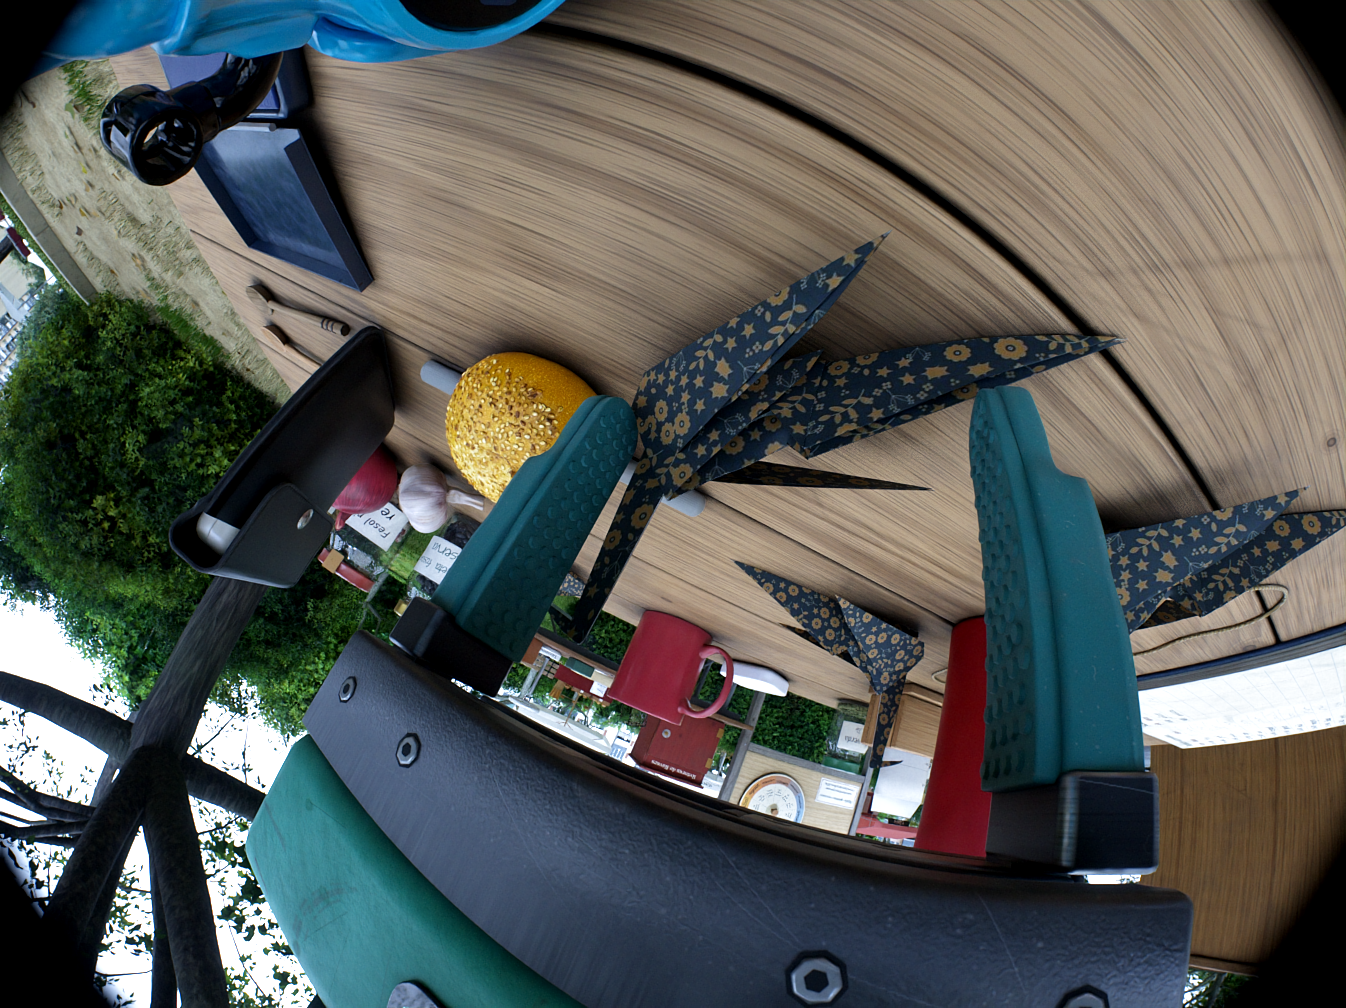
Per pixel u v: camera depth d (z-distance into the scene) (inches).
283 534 5.97
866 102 2.06
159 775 45.12
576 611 3.72
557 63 2.43
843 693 17.17
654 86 2.45
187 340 69.86
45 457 41.34
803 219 3.00
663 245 3.70
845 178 2.58
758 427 4.26
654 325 4.60
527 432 5.33
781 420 3.73
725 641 16.00
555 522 3.65
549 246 4.14
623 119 2.75
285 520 5.83
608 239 3.84
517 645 3.21
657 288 4.16
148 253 41.67
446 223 4.26
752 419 3.86
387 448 13.26
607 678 68.02
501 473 5.70
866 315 3.48
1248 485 2.29
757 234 3.27
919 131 2.07
